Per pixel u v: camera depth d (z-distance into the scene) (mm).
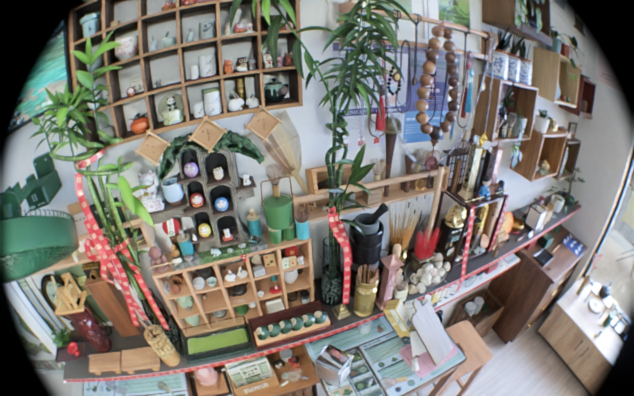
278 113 898
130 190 613
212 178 843
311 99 917
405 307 1154
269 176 920
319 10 755
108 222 732
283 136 944
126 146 750
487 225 1481
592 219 1757
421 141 1174
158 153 715
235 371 1080
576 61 1327
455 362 1085
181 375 1040
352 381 1060
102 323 1002
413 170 1241
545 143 1540
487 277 1758
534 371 1816
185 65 706
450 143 1243
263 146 943
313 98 917
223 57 739
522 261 1888
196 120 720
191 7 545
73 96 457
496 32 998
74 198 736
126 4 512
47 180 585
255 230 991
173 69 697
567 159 1683
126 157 767
